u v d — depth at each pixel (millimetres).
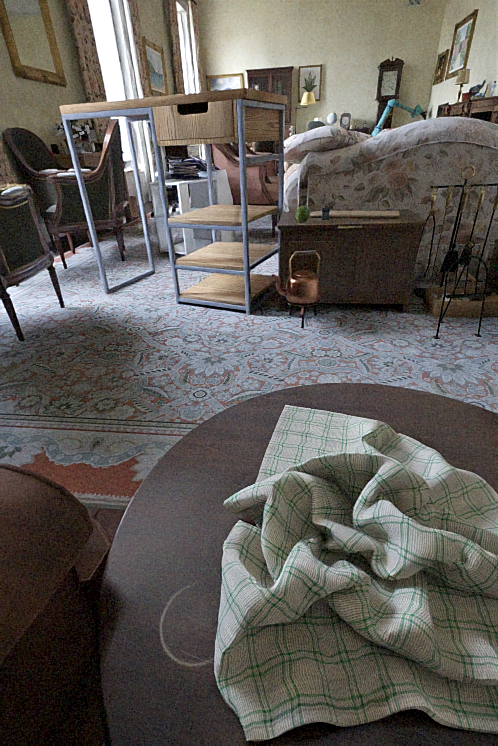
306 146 2116
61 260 3256
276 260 2991
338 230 1846
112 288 2492
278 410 560
